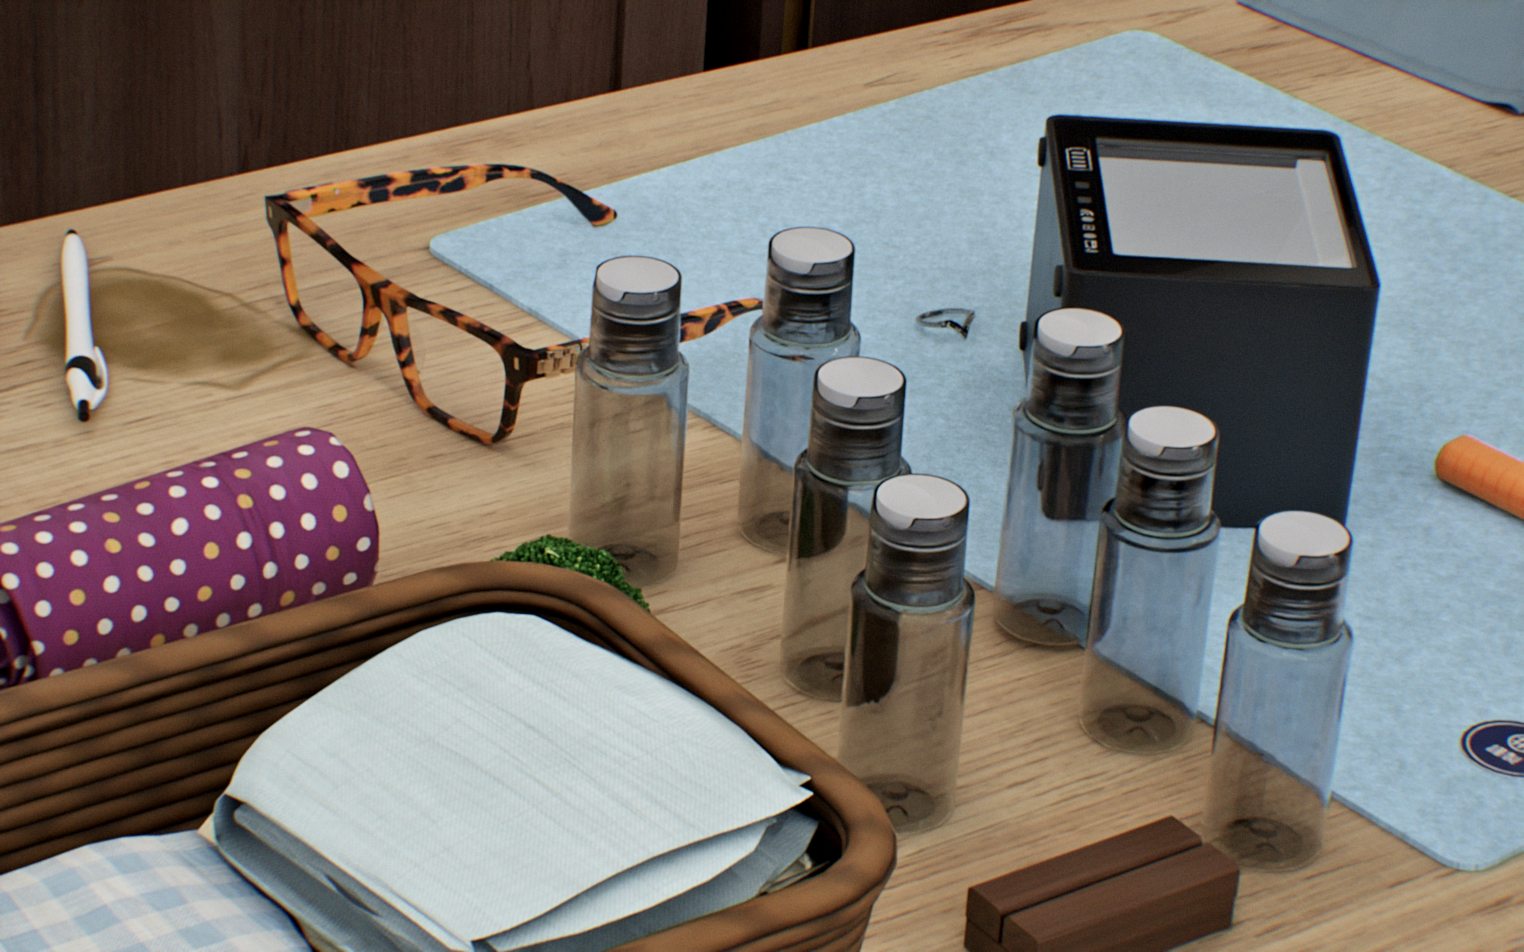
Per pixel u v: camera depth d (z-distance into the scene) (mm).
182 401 1400
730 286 1494
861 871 1057
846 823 1080
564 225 1530
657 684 1123
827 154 1598
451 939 1015
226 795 1077
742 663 1275
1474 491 1381
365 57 2870
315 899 1061
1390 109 1673
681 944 1025
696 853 1058
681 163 1583
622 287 1269
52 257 1489
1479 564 1350
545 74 2966
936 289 1502
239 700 1145
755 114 1632
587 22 2968
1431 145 1644
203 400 1402
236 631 1139
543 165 1580
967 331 1468
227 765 1150
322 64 2852
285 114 2852
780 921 1039
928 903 1169
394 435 1388
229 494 1243
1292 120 1651
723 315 1409
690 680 1135
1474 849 1205
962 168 1594
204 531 1233
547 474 1371
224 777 1151
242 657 1137
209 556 1232
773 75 1666
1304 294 1322
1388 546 1357
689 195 1559
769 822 1088
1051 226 1377
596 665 1129
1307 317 1325
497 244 1513
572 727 1098
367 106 2889
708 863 1055
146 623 1222
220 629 1142
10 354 1423
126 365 1419
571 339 1456
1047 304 1375
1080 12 1742
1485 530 1370
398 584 1166
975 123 1631
